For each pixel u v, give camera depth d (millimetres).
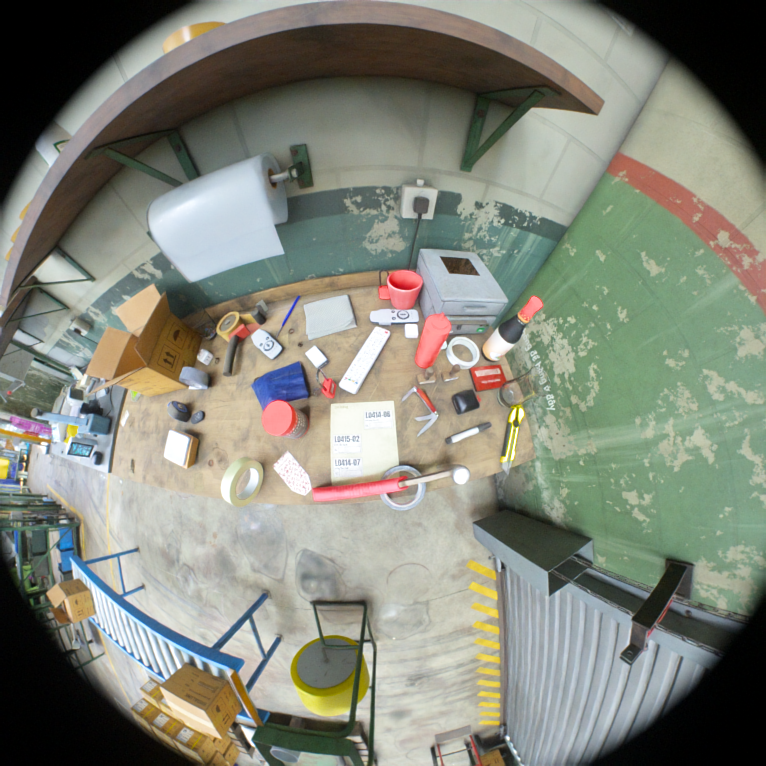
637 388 284
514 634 488
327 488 337
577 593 276
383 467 396
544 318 626
